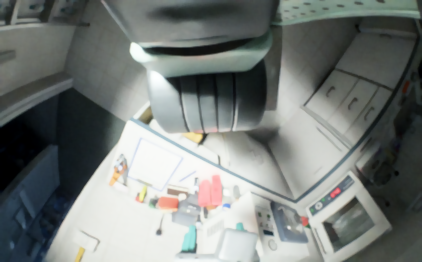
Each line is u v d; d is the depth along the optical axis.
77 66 1.350
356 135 0.816
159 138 0.716
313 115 1.307
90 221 0.639
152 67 0.097
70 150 1.891
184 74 0.127
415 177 0.498
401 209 0.507
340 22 1.108
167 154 0.752
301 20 0.189
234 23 0.058
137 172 0.816
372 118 0.734
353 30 1.121
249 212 0.757
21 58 0.668
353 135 0.839
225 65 0.107
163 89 0.139
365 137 0.725
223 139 1.233
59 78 1.237
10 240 0.675
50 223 1.690
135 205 0.900
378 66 0.769
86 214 0.653
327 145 1.012
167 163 0.779
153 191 0.894
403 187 0.576
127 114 1.621
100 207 0.744
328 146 0.999
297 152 1.261
